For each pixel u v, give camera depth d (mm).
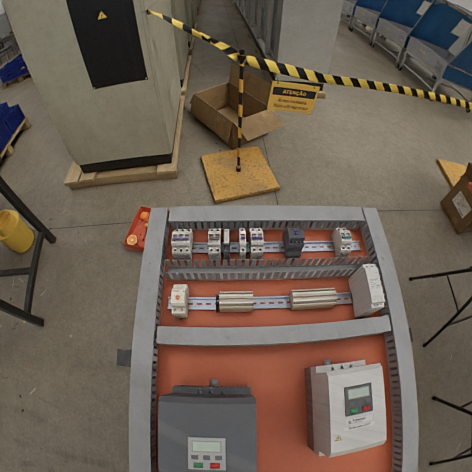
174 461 330
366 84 1312
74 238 1740
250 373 615
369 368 457
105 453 1028
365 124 2463
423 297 1493
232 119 2405
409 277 1574
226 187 1909
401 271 1600
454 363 1228
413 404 488
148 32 1051
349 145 2254
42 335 1366
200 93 2217
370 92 2899
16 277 1565
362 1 4010
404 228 1781
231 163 2038
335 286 733
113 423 1132
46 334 1372
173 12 1802
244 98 2249
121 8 896
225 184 1924
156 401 572
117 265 1635
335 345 645
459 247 1689
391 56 4011
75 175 1907
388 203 1903
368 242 777
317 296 670
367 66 3449
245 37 3886
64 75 1161
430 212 1868
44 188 2010
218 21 4619
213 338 606
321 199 1909
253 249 745
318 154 2168
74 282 1566
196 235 822
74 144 1640
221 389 498
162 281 732
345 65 3357
